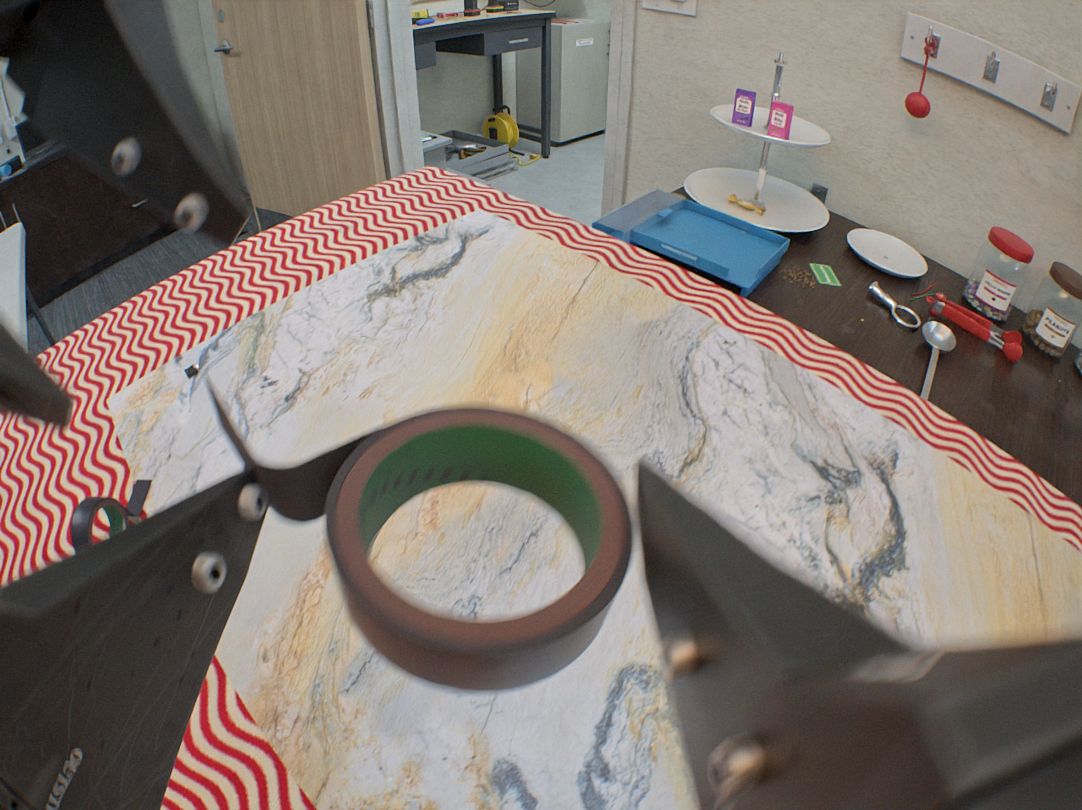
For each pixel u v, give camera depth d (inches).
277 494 4.07
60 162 76.85
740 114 29.61
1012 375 22.33
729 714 2.10
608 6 133.29
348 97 63.34
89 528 12.14
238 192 3.49
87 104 3.15
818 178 34.28
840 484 15.55
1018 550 13.14
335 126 67.78
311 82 64.74
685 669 2.58
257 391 18.70
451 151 116.03
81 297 89.69
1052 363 23.20
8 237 46.66
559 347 20.19
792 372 19.24
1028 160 22.21
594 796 9.82
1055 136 19.94
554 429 4.47
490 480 4.85
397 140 69.24
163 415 17.86
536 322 21.28
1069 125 18.47
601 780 10.07
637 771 10.18
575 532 4.49
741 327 21.33
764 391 18.52
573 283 23.25
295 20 58.85
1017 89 20.02
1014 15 17.75
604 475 4.16
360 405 18.15
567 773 10.21
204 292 23.98
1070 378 22.27
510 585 13.58
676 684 2.89
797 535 14.35
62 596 2.13
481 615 12.99
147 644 2.71
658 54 37.39
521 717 11.16
